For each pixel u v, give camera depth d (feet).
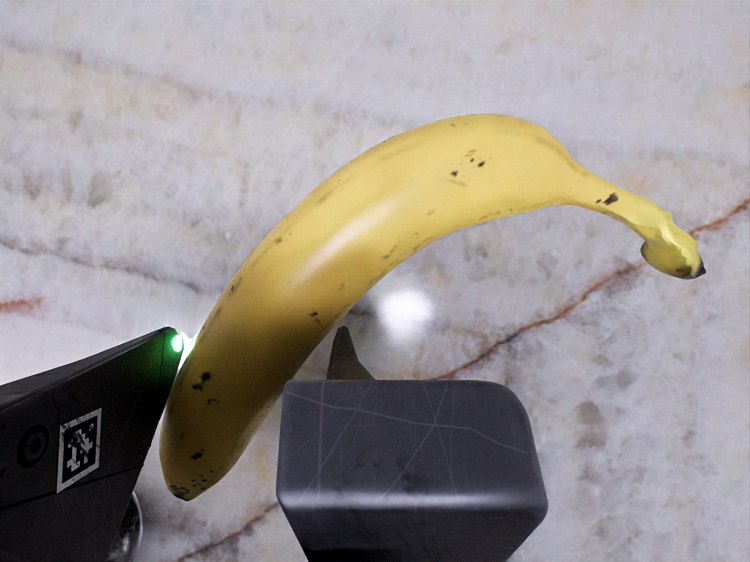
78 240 0.687
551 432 0.698
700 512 0.703
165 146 0.685
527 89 0.686
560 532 0.702
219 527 0.698
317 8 0.682
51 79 0.682
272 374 0.450
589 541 0.703
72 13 0.680
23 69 0.681
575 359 0.696
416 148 0.427
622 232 0.692
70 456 0.342
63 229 0.687
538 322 0.695
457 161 0.423
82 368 0.358
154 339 0.456
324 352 0.693
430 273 0.692
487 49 0.685
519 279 0.693
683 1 0.685
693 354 0.697
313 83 0.684
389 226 0.427
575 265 0.693
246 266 0.448
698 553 0.704
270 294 0.429
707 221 0.693
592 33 0.685
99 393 0.373
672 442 0.700
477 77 0.686
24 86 0.682
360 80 0.685
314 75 0.684
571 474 0.700
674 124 0.689
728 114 0.689
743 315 0.696
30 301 0.689
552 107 0.687
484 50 0.685
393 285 0.692
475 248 0.691
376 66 0.684
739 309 0.696
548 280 0.693
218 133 0.685
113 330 0.691
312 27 0.682
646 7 0.685
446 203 0.430
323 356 0.694
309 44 0.683
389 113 0.686
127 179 0.686
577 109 0.688
